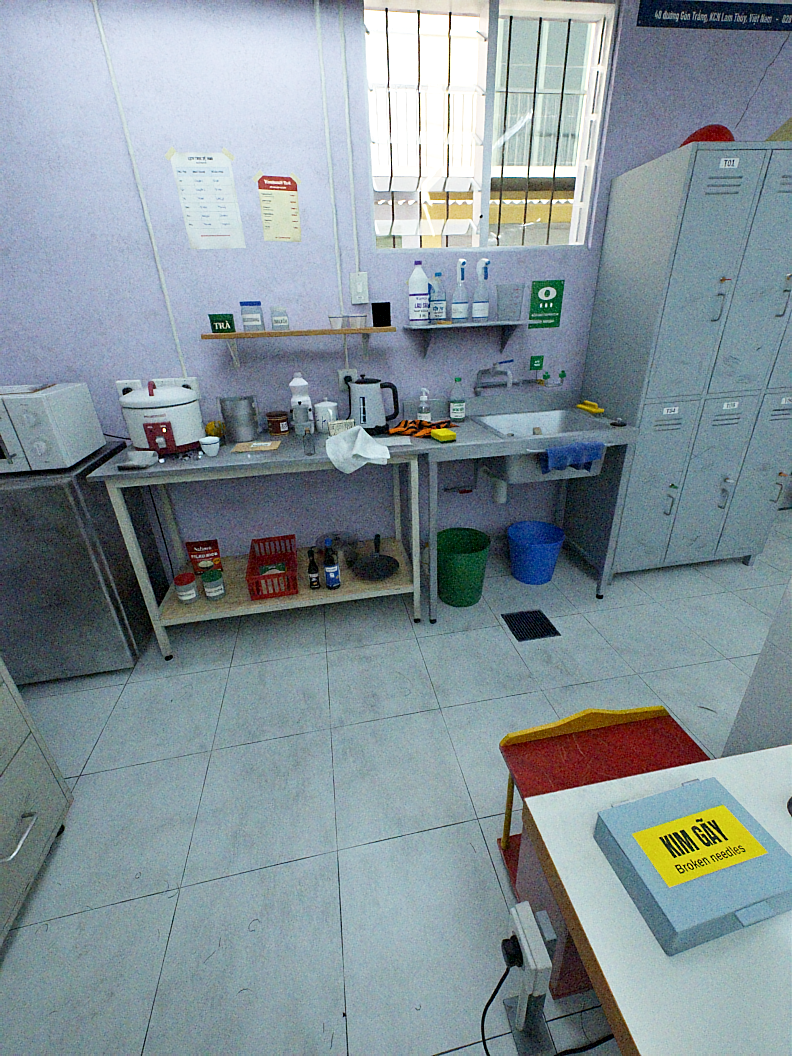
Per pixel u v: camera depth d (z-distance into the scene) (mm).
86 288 1773
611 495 2170
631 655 1865
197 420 1767
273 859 1216
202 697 1737
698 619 2063
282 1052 909
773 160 1624
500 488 2199
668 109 1895
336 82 1663
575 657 1863
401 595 2310
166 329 1877
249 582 1923
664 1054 381
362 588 1986
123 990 1001
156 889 1166
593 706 1635
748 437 2094
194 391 1780
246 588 2019
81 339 1838
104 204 1682
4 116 1548
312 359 2028
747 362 1933
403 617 2143
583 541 2453
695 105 1908
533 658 1865
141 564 1736
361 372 2090
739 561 2506
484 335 2125
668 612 2115
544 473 1877
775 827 535
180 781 1428
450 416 2113
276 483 2232
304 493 2280
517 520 2587
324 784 1399
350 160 1747
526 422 2234
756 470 2181
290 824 1295
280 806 1343
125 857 1237
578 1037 914
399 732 1560
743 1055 380
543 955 757
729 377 1946
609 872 496
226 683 1798
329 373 2065
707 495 2189
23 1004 991
